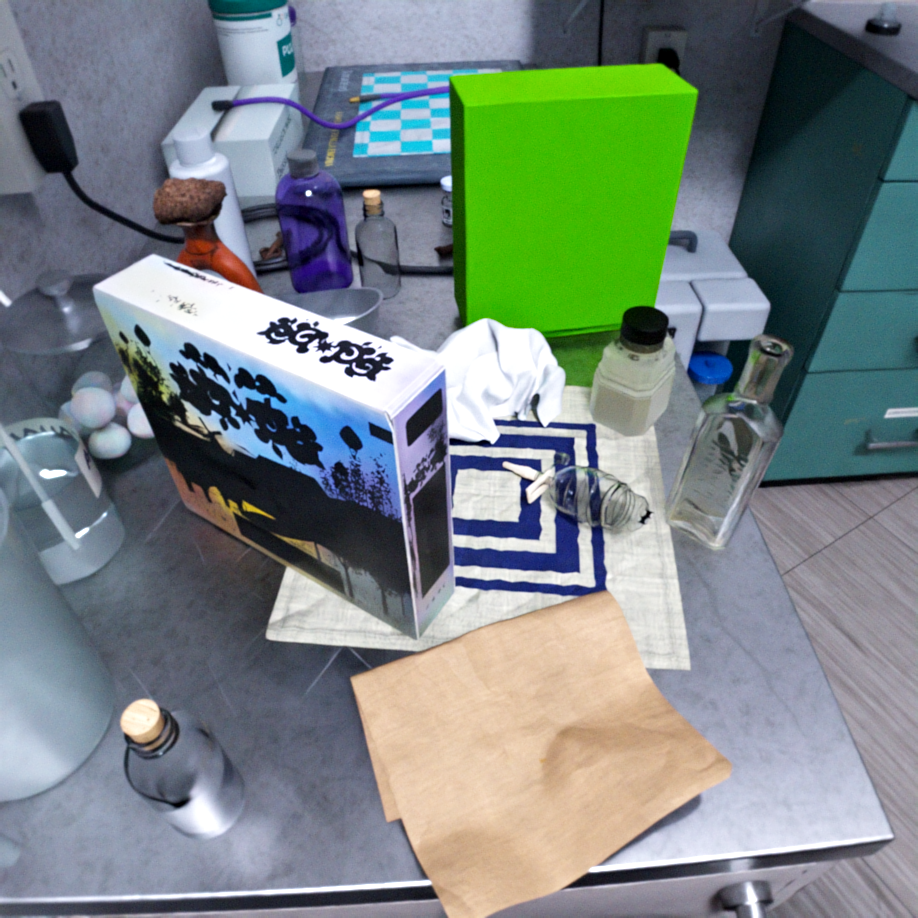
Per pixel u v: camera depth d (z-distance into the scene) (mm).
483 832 332
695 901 387
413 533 343
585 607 401
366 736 369
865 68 1002
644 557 451
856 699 1205
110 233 709
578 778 340
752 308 1211
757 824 334
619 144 507
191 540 467
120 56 742
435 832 332
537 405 553
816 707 377
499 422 545
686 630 413
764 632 411
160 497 495
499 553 454
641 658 400
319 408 307
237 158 816
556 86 496
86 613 426
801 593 1366
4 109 459
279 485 378
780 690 385
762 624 415
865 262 1084
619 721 365
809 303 1216
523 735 366
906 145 949
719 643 407
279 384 313
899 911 966
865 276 1102
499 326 542
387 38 1207
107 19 711
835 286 1136
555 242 555
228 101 867
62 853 327
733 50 1254
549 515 477
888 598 1353
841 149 1082
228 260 450
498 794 346
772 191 1319
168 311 337
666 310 1205
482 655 390
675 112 496
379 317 654
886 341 1201
